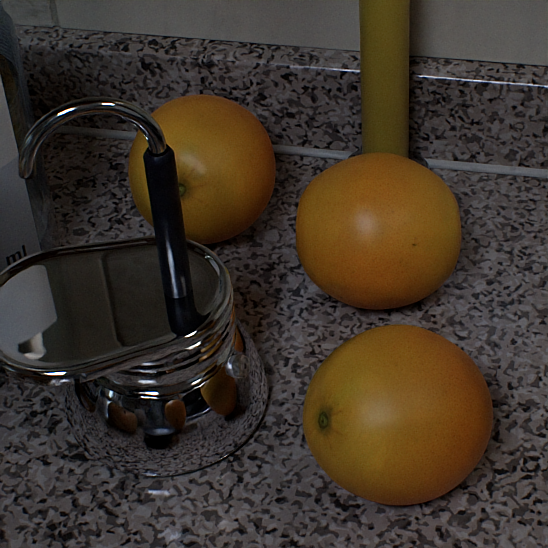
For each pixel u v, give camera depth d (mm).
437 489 503
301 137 680
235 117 608
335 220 568
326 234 570
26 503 543
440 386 493
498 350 586
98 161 689
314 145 682
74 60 677
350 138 674
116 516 536
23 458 559
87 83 685
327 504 535
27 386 586
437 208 572
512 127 650
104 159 690
